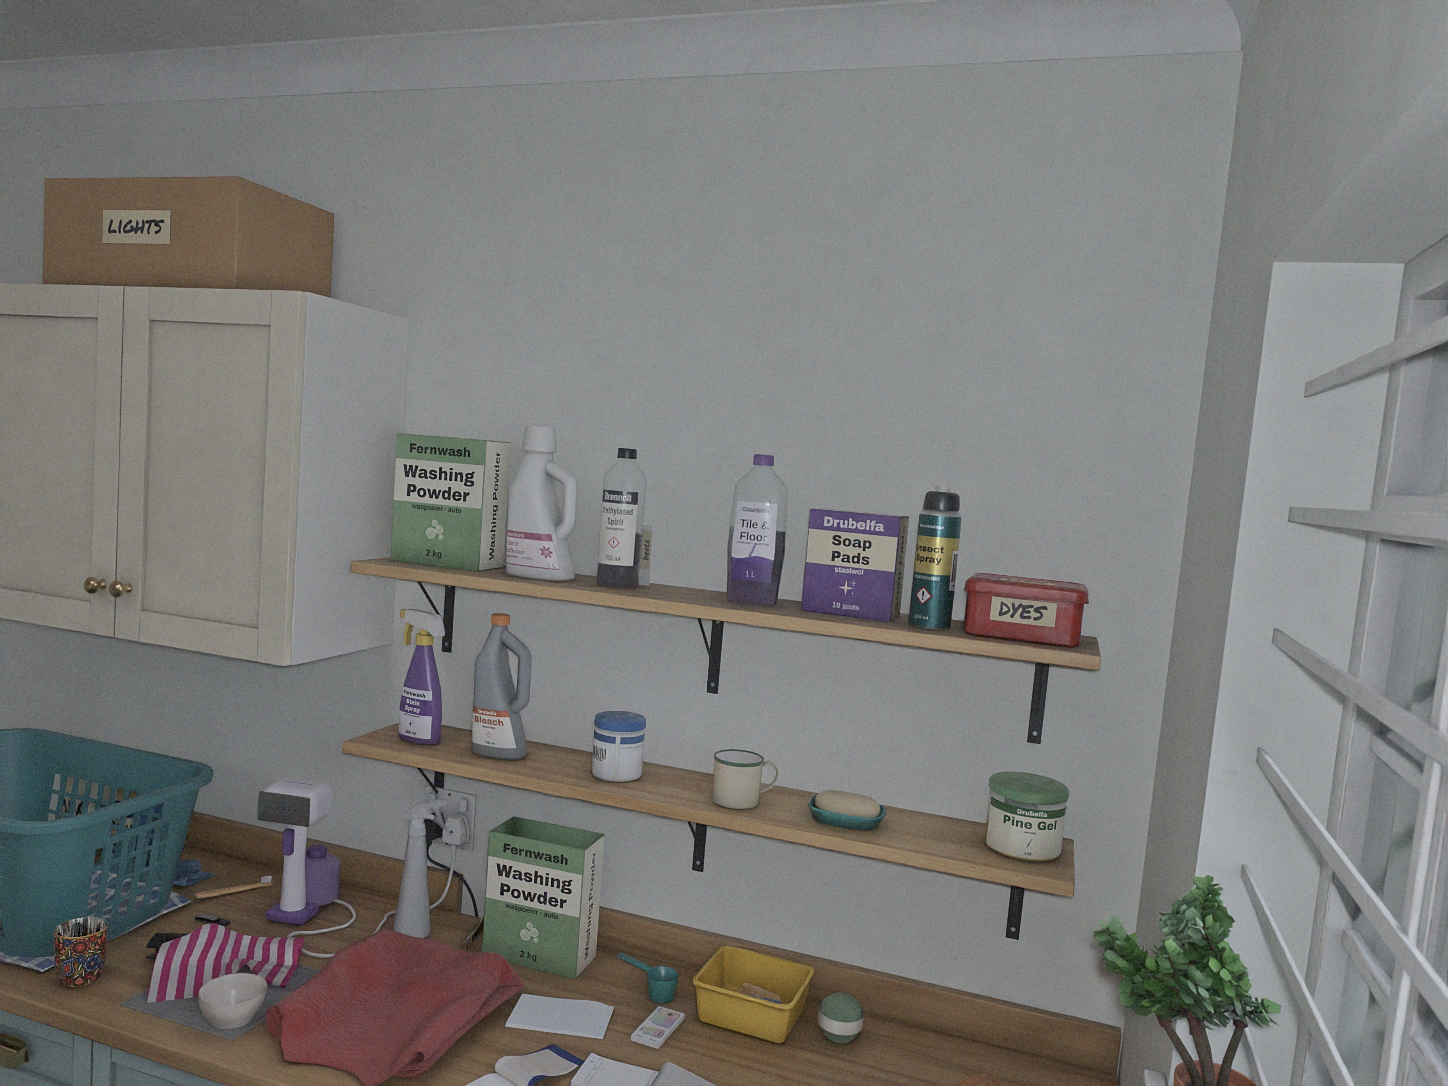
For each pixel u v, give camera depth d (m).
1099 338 1.646
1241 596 1.124
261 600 1.832
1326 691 1.103
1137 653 1.656
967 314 1.710
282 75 2.106
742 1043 1.684
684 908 1.942
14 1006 1.652
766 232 1.812
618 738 1.794
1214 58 1.570
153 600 1.924
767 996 1.797
